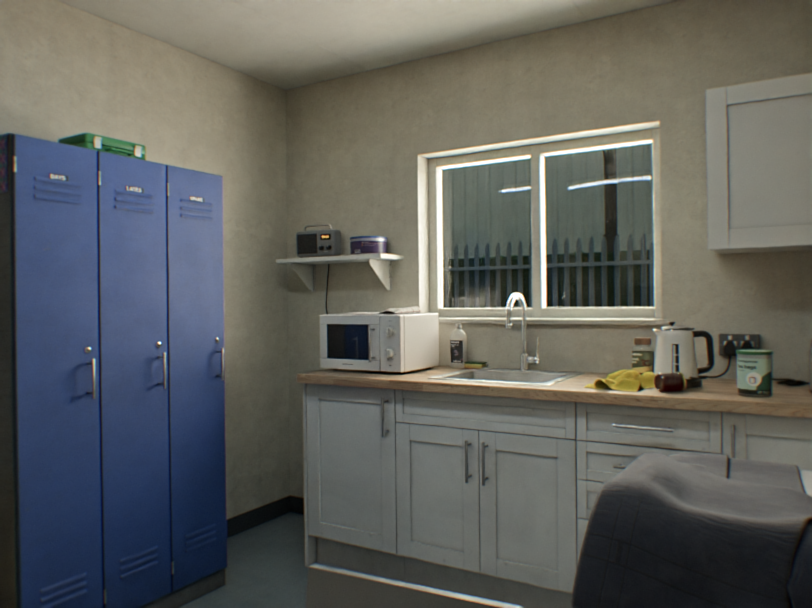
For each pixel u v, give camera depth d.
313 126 3.786
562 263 8.058
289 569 3.044
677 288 2.774
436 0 2.747
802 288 2.536
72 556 2.256
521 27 3.029
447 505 2.698
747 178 2.372
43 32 2.641
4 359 2.133
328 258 3.456
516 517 2.542
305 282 3.722
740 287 2.649
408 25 2.996
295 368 3.863
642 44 2.841
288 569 3.044
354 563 3.013
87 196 2.321
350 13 2.863
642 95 2.843
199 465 2.741
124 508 2.434
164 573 2.583
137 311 2.494
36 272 2.163
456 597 0.993
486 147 3.268
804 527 1.037
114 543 2.396
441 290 3.531
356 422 2.933
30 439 2.139
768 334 2.598
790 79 2.292
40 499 2.164
